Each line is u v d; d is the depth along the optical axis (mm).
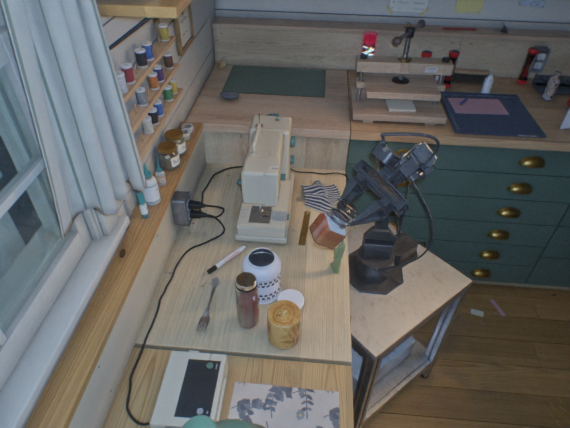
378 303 1413
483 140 1647
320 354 1128
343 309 1237
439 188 1837
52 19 696
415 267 1534
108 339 984
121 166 1011
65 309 929
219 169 1750
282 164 1530
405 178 905
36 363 834
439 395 1828
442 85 1703
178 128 1632
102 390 971
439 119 1690
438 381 1876
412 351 1813
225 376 1062
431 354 1769
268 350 1135
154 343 1147
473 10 1988
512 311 2160
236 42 2080
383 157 836
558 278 2121
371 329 1338
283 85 1966
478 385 1864
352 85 1983
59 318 912
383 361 1664
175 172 1418
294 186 1671
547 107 1842
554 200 1826
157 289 1283
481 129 1672
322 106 1824
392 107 1729
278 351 1133
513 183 1789
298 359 1129
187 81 1721
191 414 940
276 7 2055
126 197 991
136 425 987
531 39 1948
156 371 1087
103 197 919
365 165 954
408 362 1775
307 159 1795
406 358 1788
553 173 1742
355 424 1567
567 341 2034
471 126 1689
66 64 742
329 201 1576
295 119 1736
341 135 1686
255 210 1438
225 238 1450
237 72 2069
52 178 806
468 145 1666
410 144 1713
